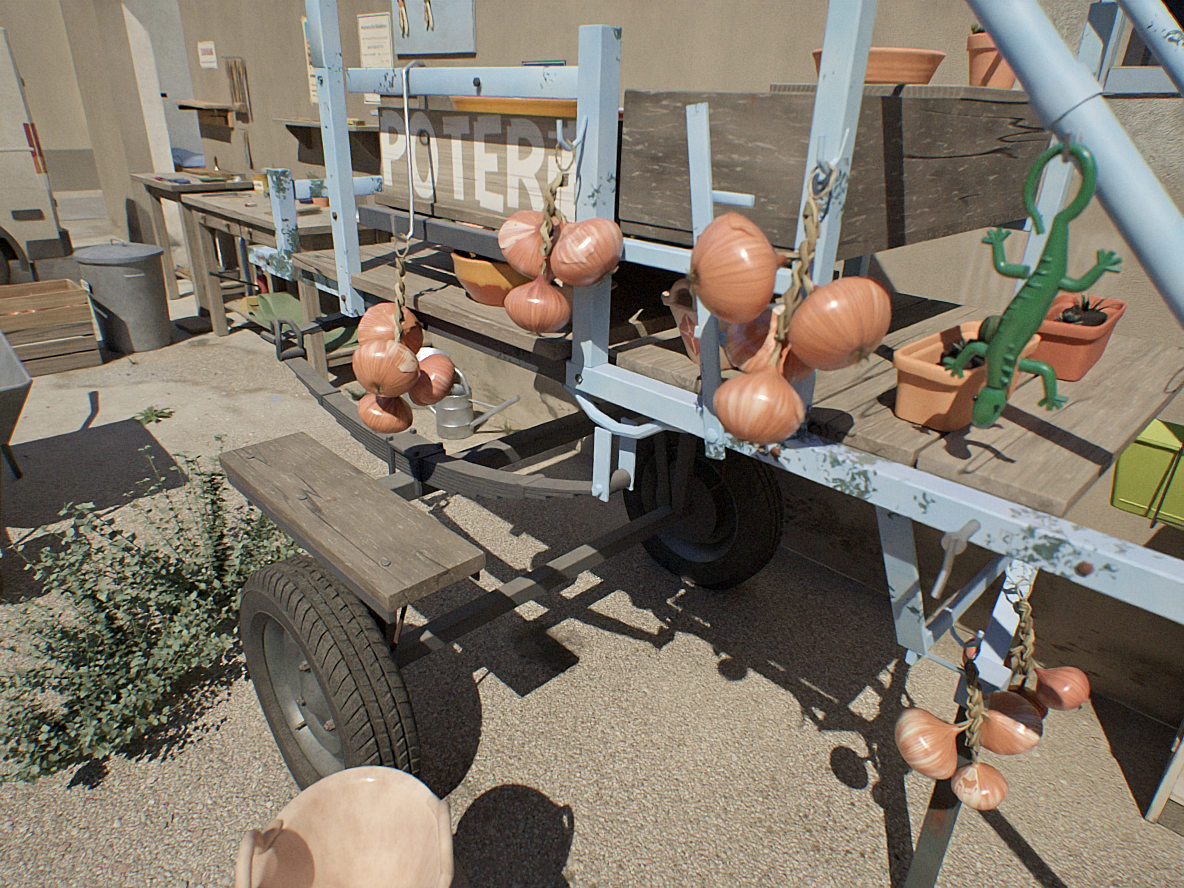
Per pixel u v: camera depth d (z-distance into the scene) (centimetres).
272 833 94.2
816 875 157.9
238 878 84.6
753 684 209.3
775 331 77.8
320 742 167.6
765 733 193.1
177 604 205.2
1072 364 104.4
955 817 136.1
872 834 167.1
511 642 222.4
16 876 152.5
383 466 324.5
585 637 225.5
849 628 233.0
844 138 75.7
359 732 140.0
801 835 166.5
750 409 71.0
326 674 140.5
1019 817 172.3
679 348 115.1
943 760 111.0
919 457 82.6
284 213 170.9
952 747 112.5
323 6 130.0
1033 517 73.4
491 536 275.6
